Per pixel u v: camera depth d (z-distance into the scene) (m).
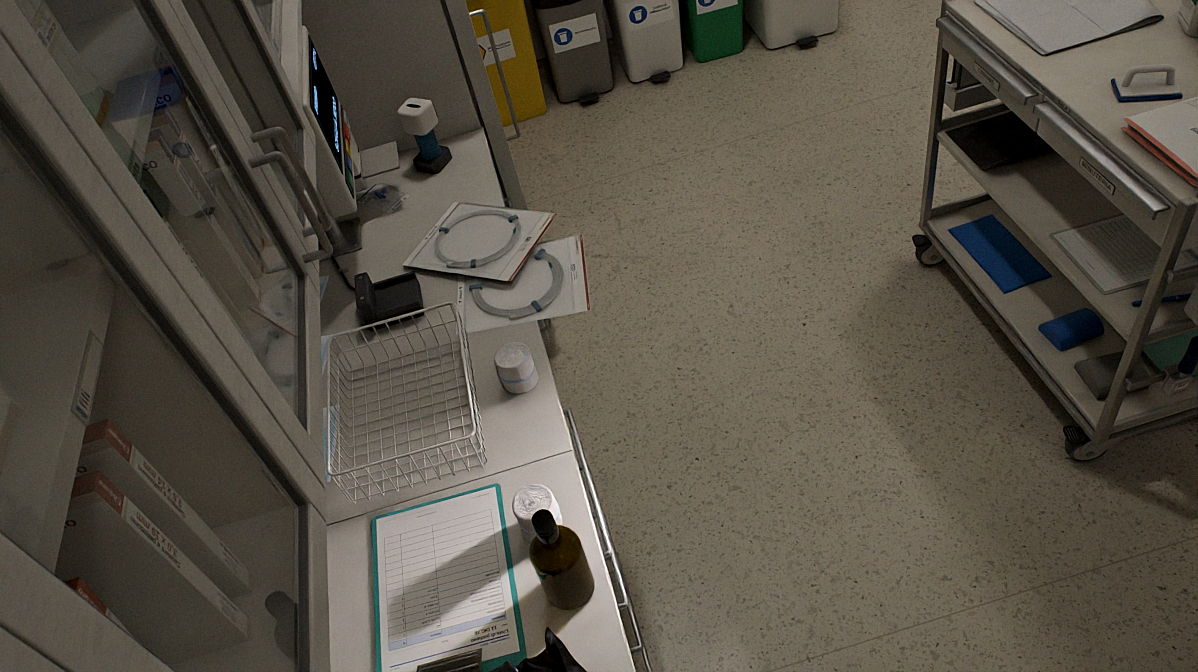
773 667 2.139
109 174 0.662
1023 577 2.170
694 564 2.358
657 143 3.645
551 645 1.303
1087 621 2.073
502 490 1.539
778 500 2.439
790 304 2.914
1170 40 2.017
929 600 2.176
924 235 2.857
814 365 2.727
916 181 3.197
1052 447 2.390
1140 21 2.059
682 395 2.746
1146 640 2.021
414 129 2.138
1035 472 2.350
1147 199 1.743
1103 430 2.173
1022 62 2.066
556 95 4.035
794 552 2.327
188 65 0.924
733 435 2.610
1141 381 2.012
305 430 0.937
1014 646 2.066
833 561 2.290
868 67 3.724
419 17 2.091
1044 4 2.188
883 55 3.762
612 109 3.874
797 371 2.724
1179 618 2.039
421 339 1.829
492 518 1.499
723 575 2.322
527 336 1.777
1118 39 2.056
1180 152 1.720
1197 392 2.228
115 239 0.643
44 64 0.614
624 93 3.941
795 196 3.266
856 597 2.215
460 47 2.166
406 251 2.033
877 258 2.979
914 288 2.859
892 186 3.203
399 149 2.315
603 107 3.898
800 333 2.823
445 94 2.239
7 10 0.586
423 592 1.429
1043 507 2.281
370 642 1.392
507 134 3.897
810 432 2.567
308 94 1.726
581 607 1.365
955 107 2.564
